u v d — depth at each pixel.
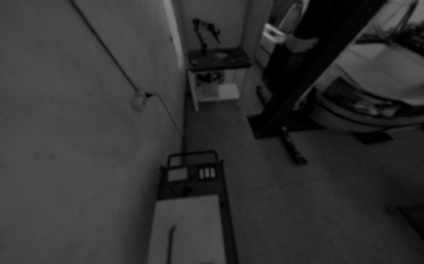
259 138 1.739
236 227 1.146
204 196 0.478
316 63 0.859
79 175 0.329
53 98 0.286
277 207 1.234
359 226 1.113
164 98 1.123
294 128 1.825
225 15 1.389
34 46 0.256
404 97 1.002
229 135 1.803
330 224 1.133
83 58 0.371
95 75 0.410
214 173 0.701
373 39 1.555
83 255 0.314
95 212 0.363
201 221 0.427
